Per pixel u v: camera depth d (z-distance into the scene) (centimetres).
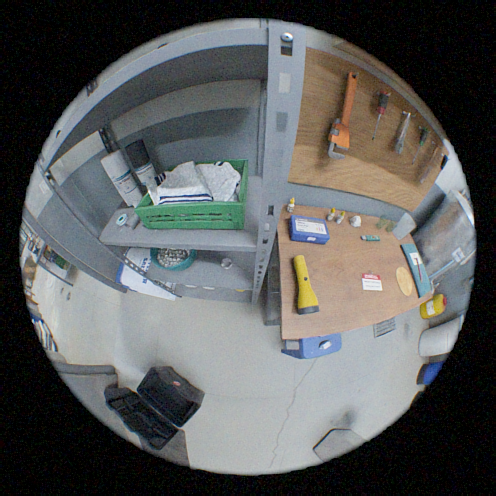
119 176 32.2
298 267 43.4
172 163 50.0
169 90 20.2
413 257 45.7
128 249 106.6
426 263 45.2
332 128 30.3
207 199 36.0
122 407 23.9
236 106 31.9
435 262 37.4
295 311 40.0
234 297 108.0
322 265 48.3
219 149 46.2
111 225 42.7
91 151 32.2
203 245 37.1
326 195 60.9
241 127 38.6
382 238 55.2
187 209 32.0
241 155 48.4
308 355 56.0
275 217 26.4
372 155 36.6
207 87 25.1
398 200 50.4
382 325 90.8
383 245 52.8
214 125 37.7
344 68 12.0
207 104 30.6
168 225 37.4
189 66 8.0
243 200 31.5
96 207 66.9
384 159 35.6
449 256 25.3
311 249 52.0
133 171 50.0
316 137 37.7
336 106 25.7
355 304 39.4
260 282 60.1
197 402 52.0
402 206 52.7
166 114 31.2
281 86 24.6
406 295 37.2
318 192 60.2
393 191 47.0
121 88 5.5
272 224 28.2
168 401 56.9
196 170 37.2
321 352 56.1
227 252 82.8
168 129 36.6
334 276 45.7
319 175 51.3
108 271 88.4
